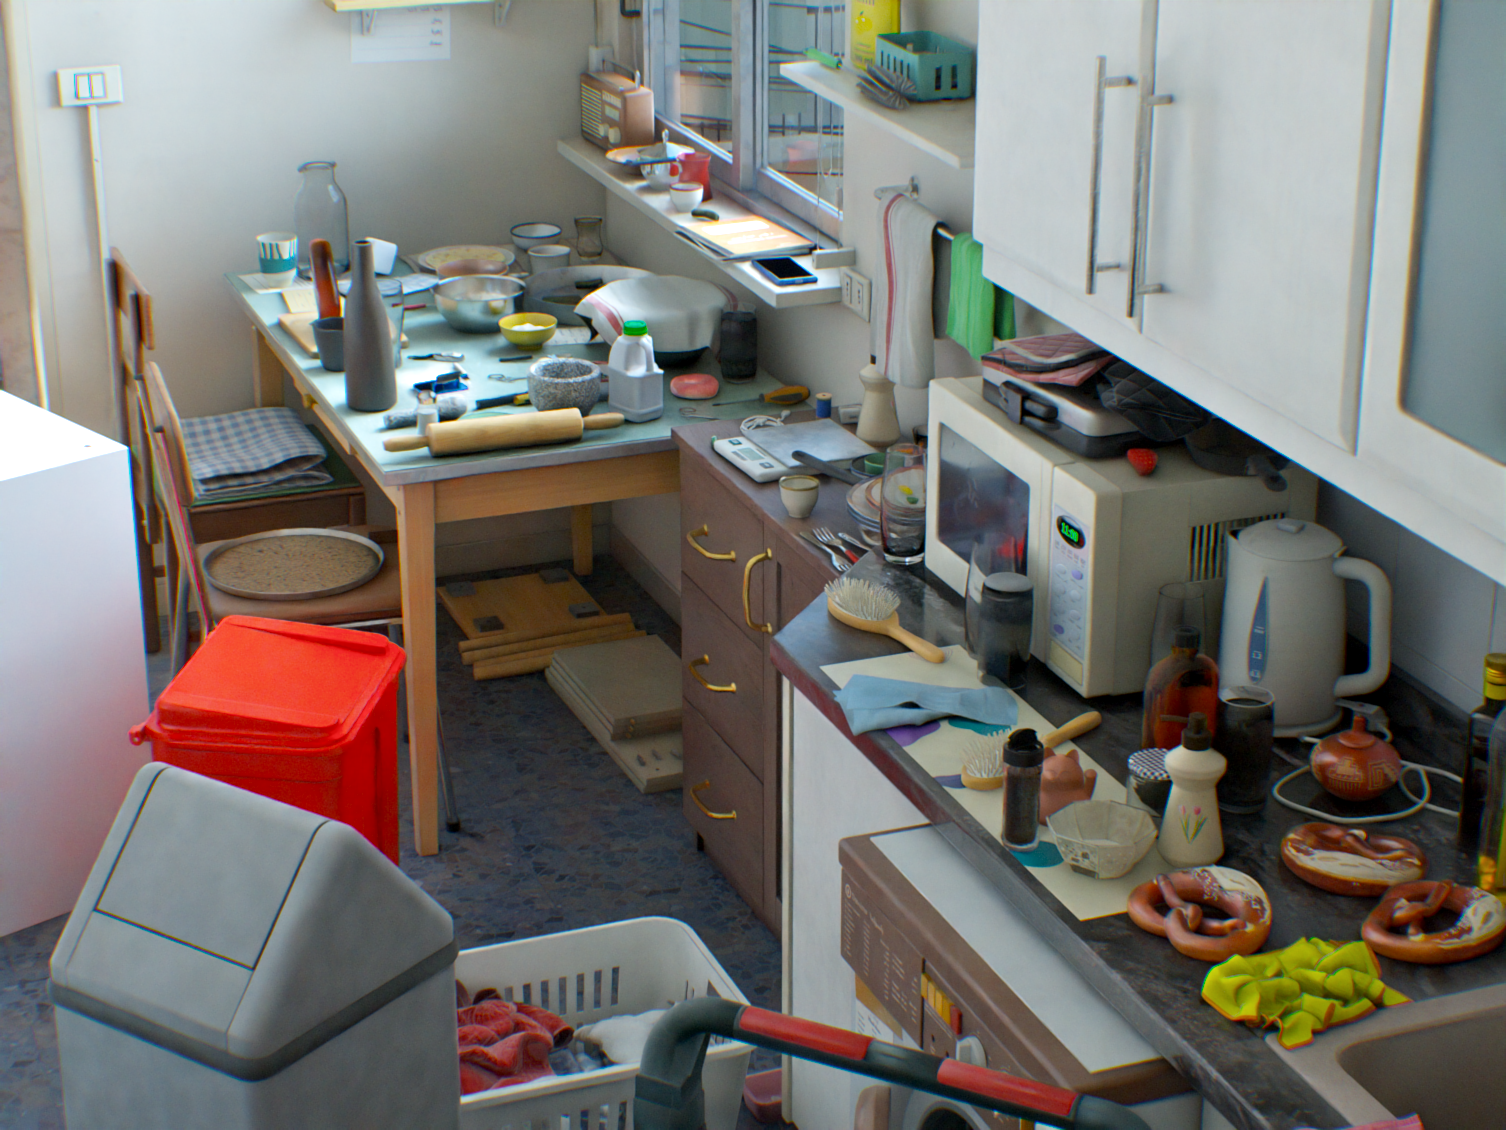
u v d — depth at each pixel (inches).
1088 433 143.13
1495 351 107.59
